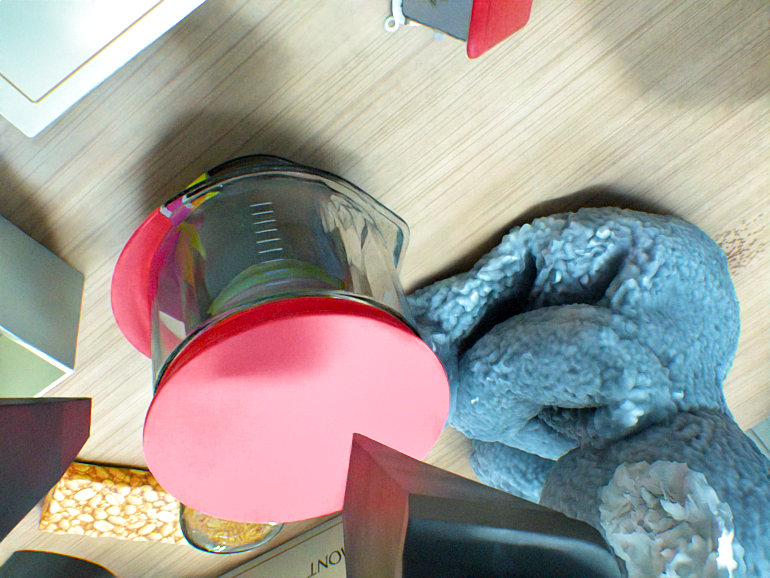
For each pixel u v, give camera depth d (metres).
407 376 0.210
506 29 0.254
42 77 0.214
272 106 0.277
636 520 0.242
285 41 0.263
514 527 0.095
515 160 0.321
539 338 0.302
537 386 0.304
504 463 0.399
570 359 0.291
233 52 0.260
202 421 0.200
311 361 0.196
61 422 0.155
